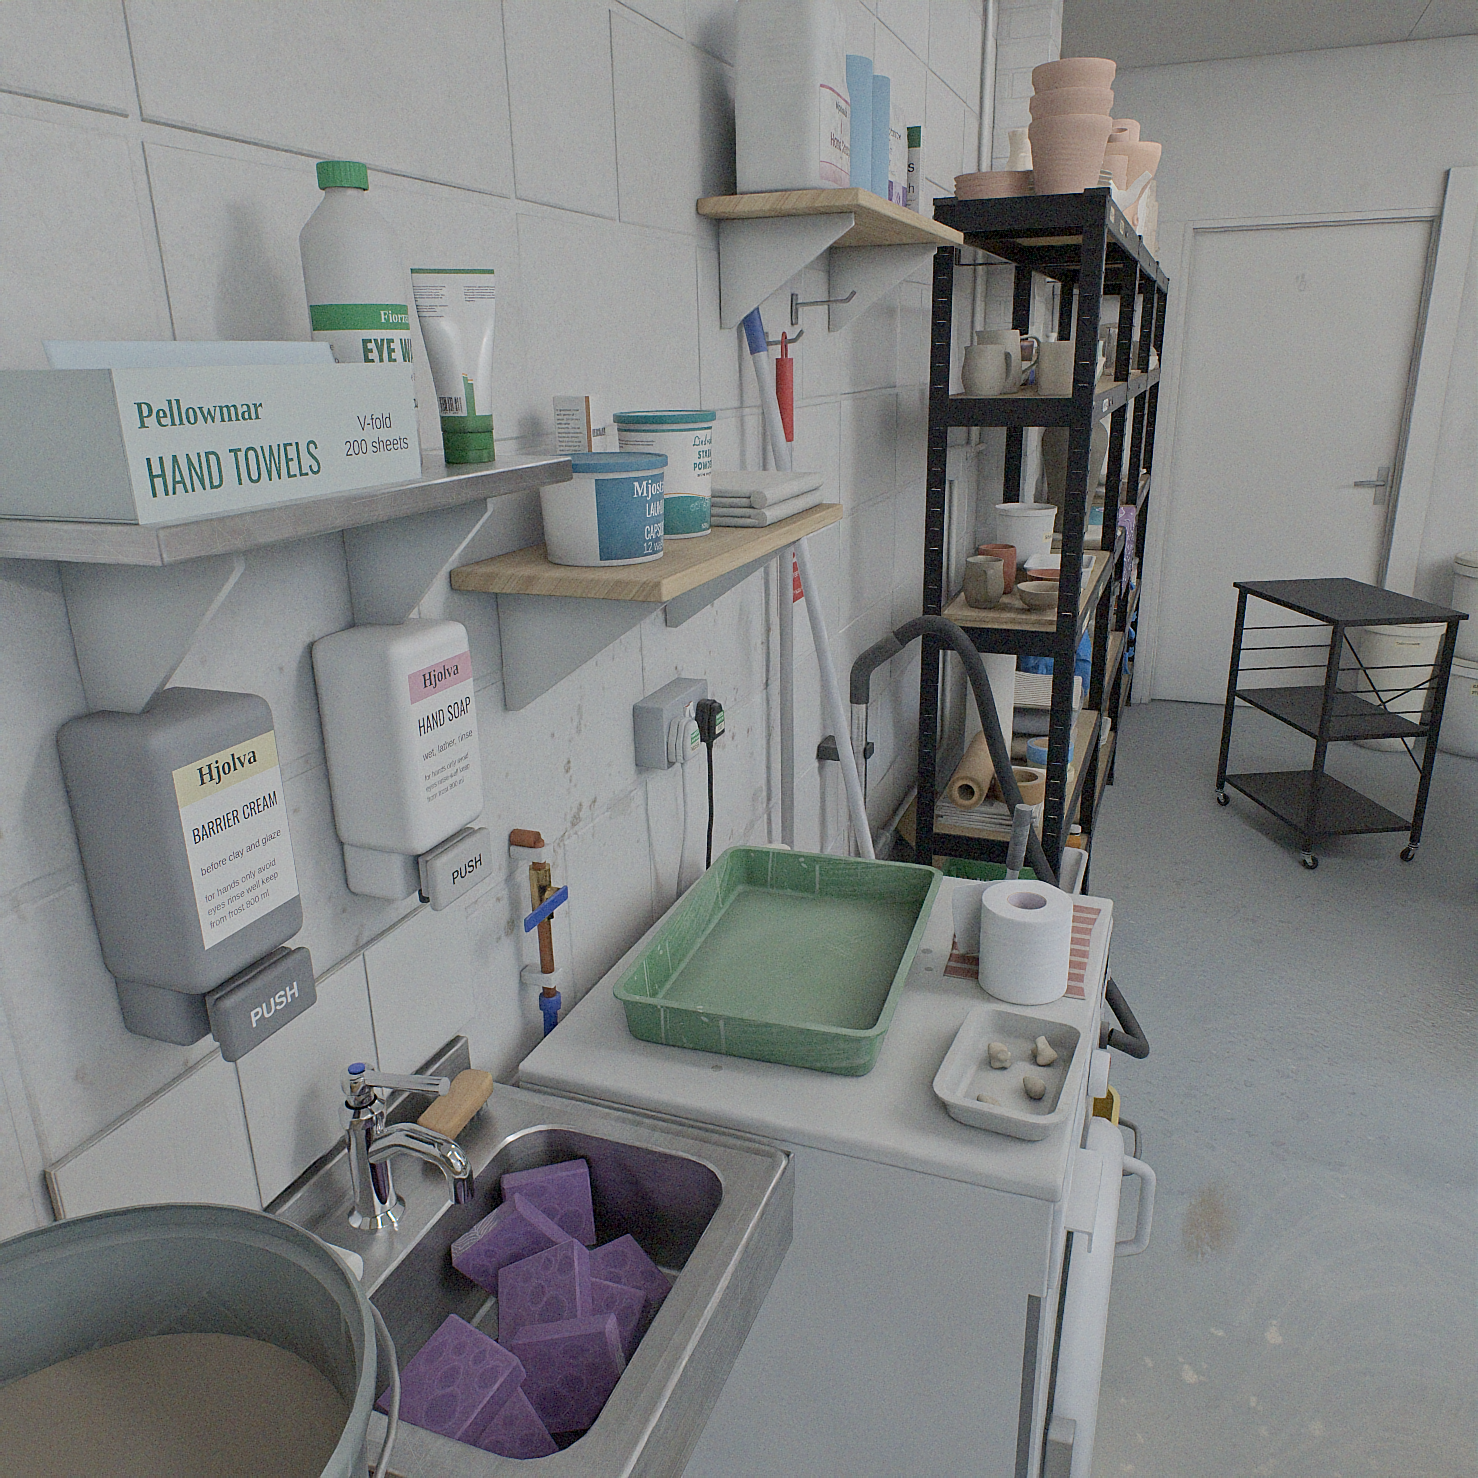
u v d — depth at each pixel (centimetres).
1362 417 470.6
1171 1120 244.3
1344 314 462.1
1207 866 362.9
